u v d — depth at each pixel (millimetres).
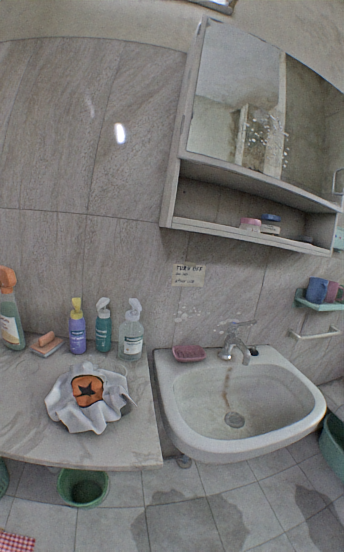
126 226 537
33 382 353
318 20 463
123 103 452
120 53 404
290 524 432
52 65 369
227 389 603
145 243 559
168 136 502
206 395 582
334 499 493
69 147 452
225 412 536
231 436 445
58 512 426
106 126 460
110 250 542
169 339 644
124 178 506
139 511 525
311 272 721
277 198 556
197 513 537
